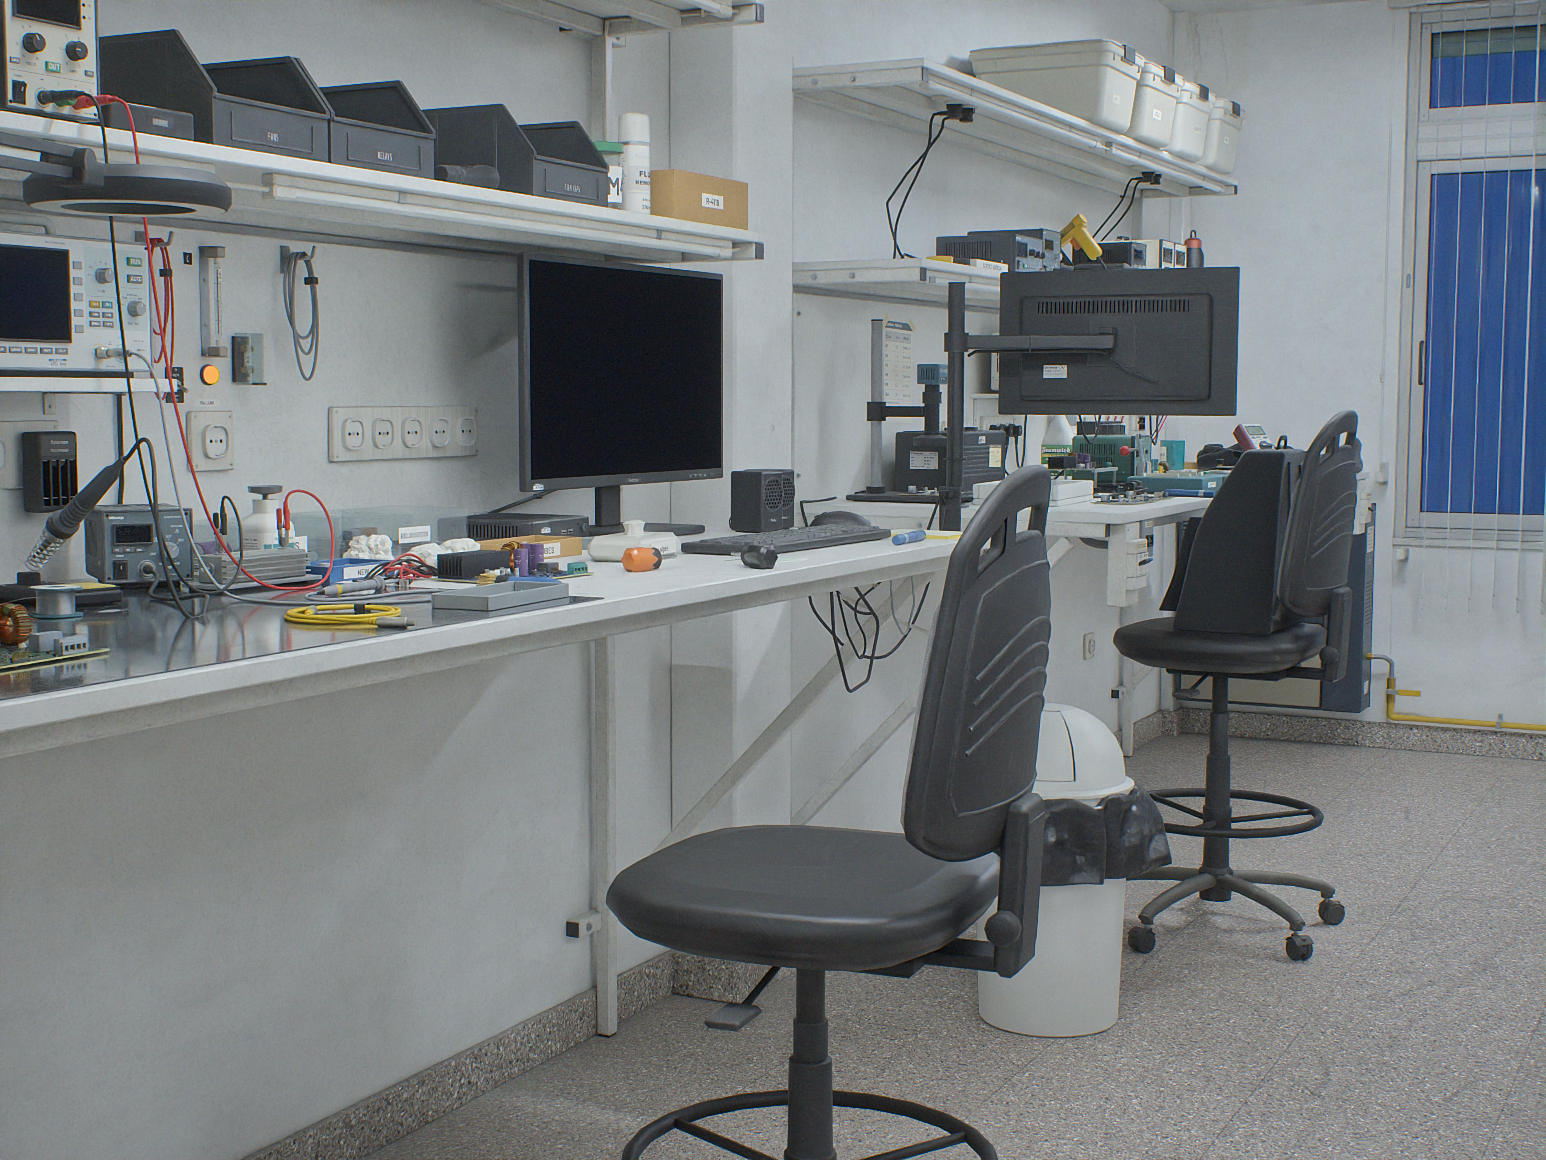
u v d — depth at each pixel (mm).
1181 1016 3898
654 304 3335
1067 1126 3309
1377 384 6802
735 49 3818
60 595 2058
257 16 2855
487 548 2760
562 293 3094
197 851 2821
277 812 2968
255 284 2782
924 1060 3636
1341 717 6949
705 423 3502
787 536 3003
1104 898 3755
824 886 2299
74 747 2609
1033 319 4169
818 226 4507
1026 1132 3282
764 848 2496
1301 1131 3288
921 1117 2605
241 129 2358
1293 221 6886
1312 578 4224
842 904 2219
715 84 3839
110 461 2557
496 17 3372
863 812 4872
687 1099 3432
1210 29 6964
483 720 3428
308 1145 3041
